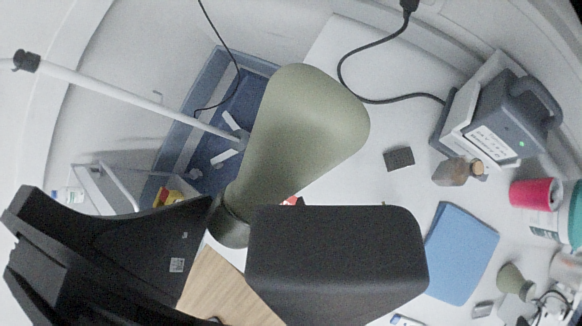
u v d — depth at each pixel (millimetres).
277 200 120
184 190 1219
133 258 81
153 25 748
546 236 160
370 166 360
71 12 397
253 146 110
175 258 110
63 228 51
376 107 362
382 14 315
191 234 126
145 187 1200
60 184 714
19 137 462
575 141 93
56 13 376
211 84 1224
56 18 388
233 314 473
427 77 330
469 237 277
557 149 178
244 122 1456
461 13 162
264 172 108
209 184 1515
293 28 583
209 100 1319
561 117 75
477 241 270
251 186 116
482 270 259
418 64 336
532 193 183
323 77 88
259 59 1004
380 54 361
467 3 140
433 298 299
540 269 193
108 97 762
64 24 402
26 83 410
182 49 949
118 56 701
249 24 692
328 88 85
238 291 472
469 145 242
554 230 133
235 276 477
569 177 163
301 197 130
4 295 425
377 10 313
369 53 368
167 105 1069
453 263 283
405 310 315
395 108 350
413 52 339
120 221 77
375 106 362
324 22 475
